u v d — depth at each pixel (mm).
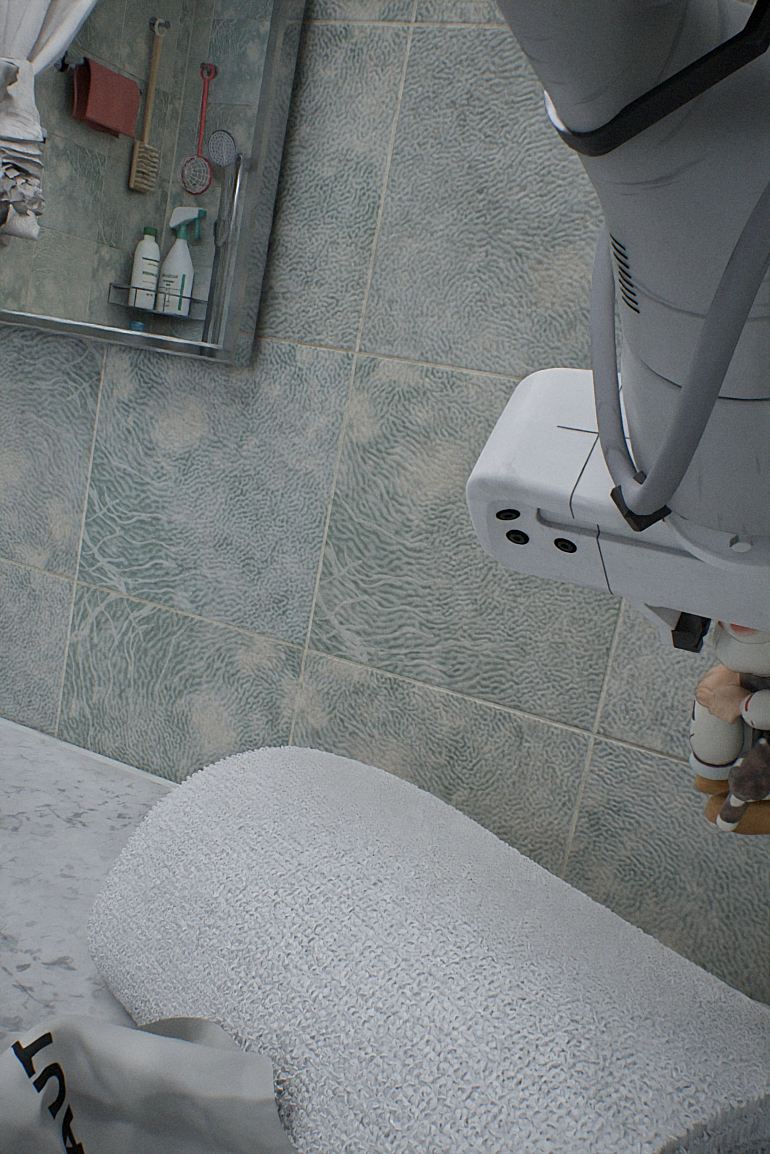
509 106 658
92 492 822
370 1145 350
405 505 710
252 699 775
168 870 500
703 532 326
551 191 651
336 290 719
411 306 697
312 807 509
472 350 681
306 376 734
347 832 486
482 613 694
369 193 703
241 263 709
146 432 795
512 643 687
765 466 269
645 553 362
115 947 506
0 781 763
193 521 784
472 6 663
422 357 696
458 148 674
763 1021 385
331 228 717
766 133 213
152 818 539
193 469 780
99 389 811
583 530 371
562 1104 326
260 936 437
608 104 203
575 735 674
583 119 205
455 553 698
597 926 451
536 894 470
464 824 547
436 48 675
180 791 546
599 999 378
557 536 378
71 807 742
